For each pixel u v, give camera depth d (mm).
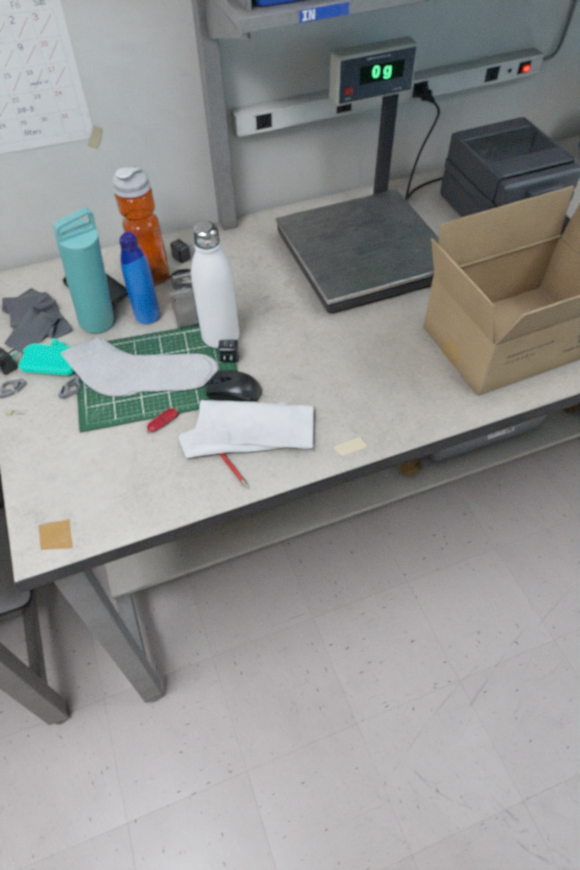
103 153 1297
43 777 1598
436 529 2003
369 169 1560
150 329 1275
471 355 1132
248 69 1277
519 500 2063
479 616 1832
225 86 1286
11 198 1298
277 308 1307
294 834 1517
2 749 1639
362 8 957
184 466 1072
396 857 1488
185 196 1435
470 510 2043
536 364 1155
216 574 1921
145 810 1552
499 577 1903
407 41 1228
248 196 1493
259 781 1585
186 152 1359
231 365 1208
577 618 1825
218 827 1528
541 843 1501
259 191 1494
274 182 1491
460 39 1394
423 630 1809
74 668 1759
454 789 1570
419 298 1320
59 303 1325
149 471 1067
